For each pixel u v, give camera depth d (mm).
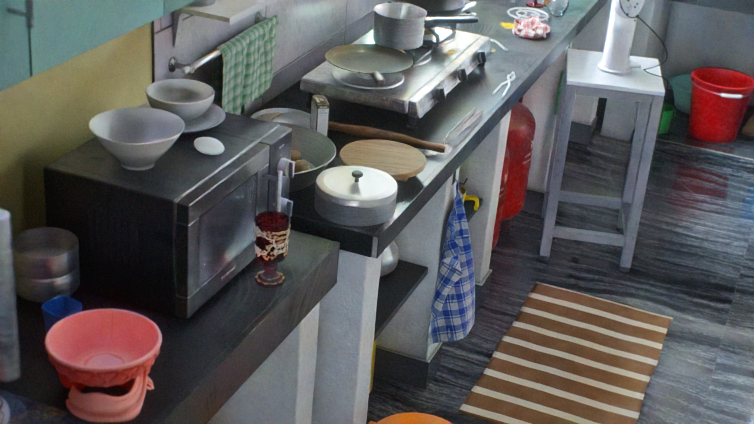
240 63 3113
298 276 2604
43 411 2095
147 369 2152
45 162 2535
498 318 4104
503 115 3710
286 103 3519
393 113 3516
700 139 5630
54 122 2532
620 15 4145
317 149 3135
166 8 2229
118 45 2696
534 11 4522
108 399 2075
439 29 3969
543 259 4510
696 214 4995
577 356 3920
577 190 5116
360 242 2824
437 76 3556
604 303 4245
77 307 2249
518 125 4459
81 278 2449
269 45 3278
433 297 3541
